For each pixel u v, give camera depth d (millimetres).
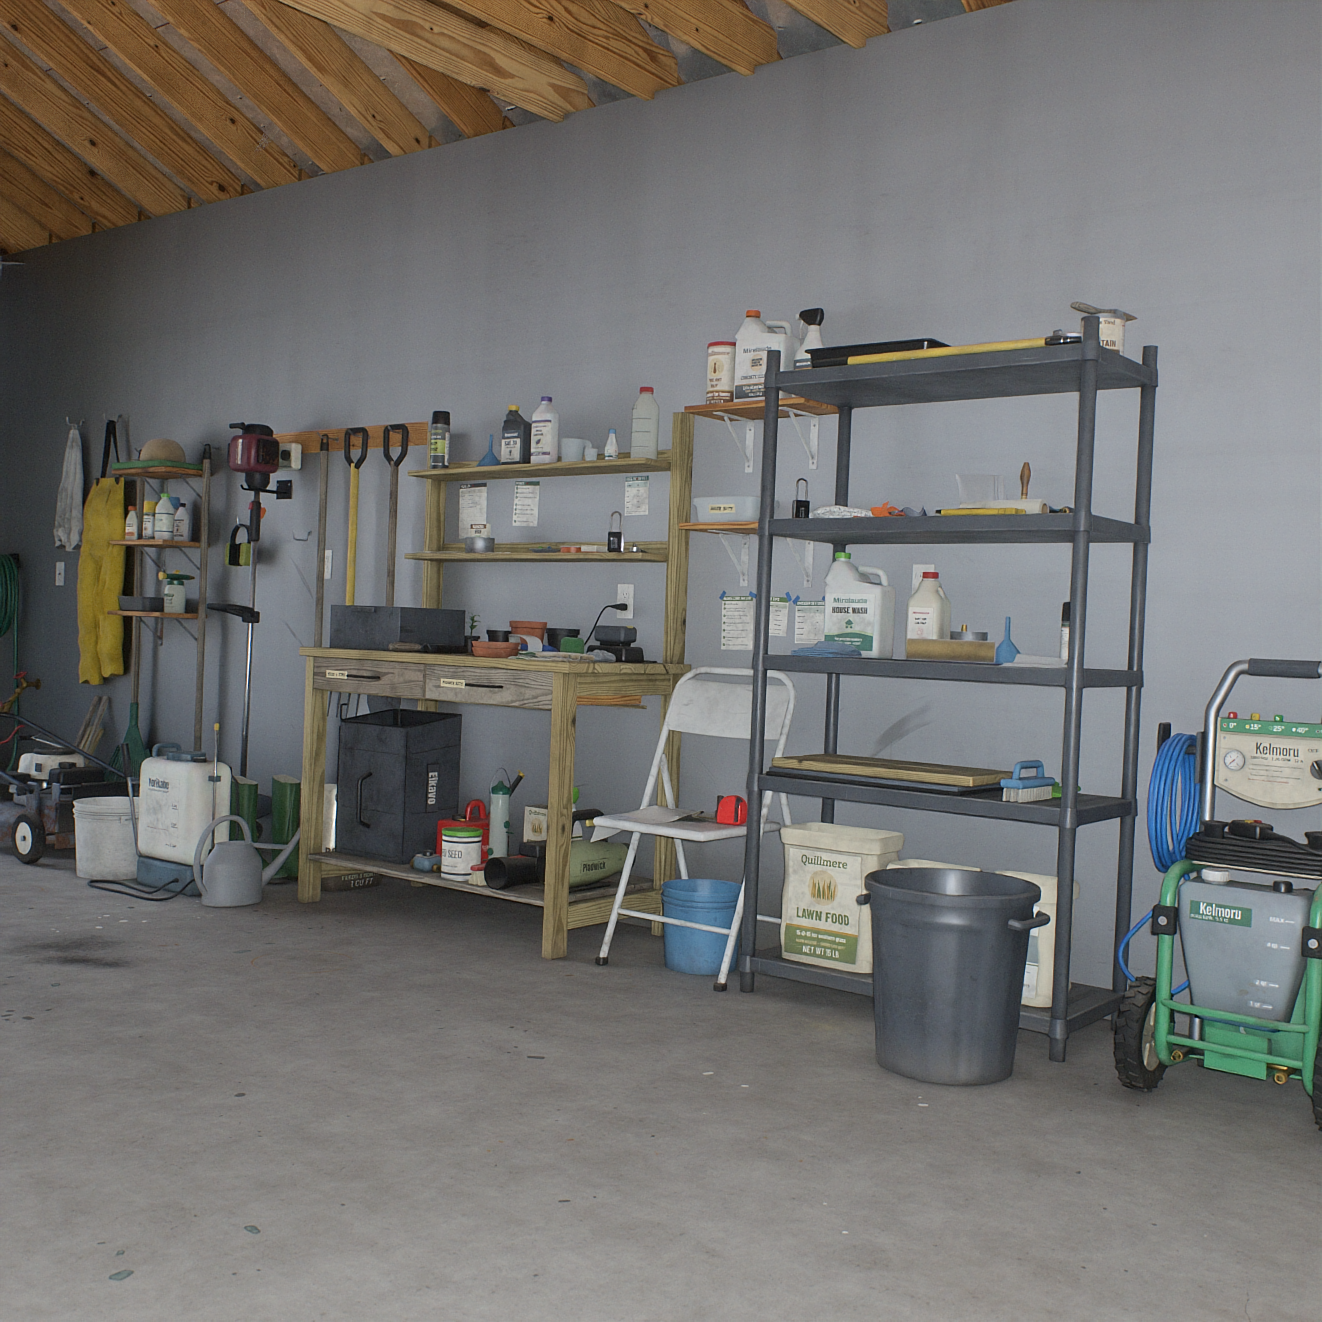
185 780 5081
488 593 5360
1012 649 3909
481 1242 2323
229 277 6354
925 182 4271
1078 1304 2190
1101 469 3935
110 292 6932
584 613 5070
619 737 4967
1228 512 3728
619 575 4974
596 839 4311
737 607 4668
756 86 4645
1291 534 3633
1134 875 3869
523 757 5243
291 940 4456
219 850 4942
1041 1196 2618
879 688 4348
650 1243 2346
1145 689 3855
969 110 4186
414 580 5606
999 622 4113
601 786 5014
